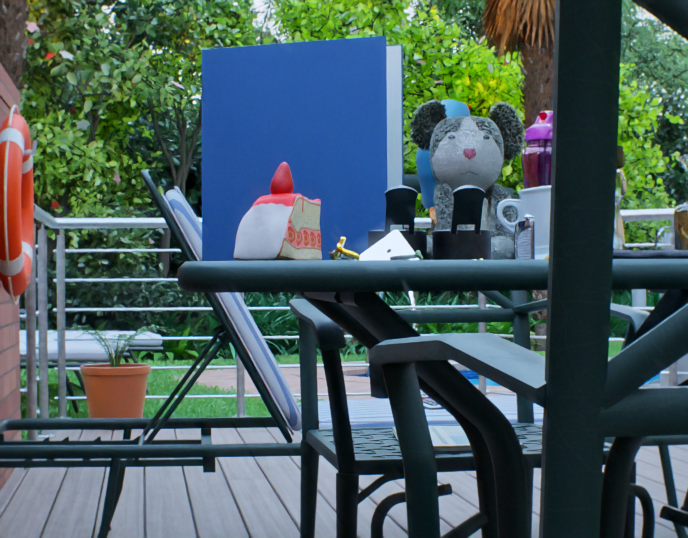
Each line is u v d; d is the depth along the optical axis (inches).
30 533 143.89
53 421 145.07
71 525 149.13
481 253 59.80
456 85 597.65
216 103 75.70
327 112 73.34
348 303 50.88
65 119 518.15
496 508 62.56
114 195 535.81
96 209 498.76
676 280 47.55
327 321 81.45
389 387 45.46
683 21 25.86
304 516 98.96
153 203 600.22
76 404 294.08
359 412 131.72
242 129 75.12
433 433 92.76
